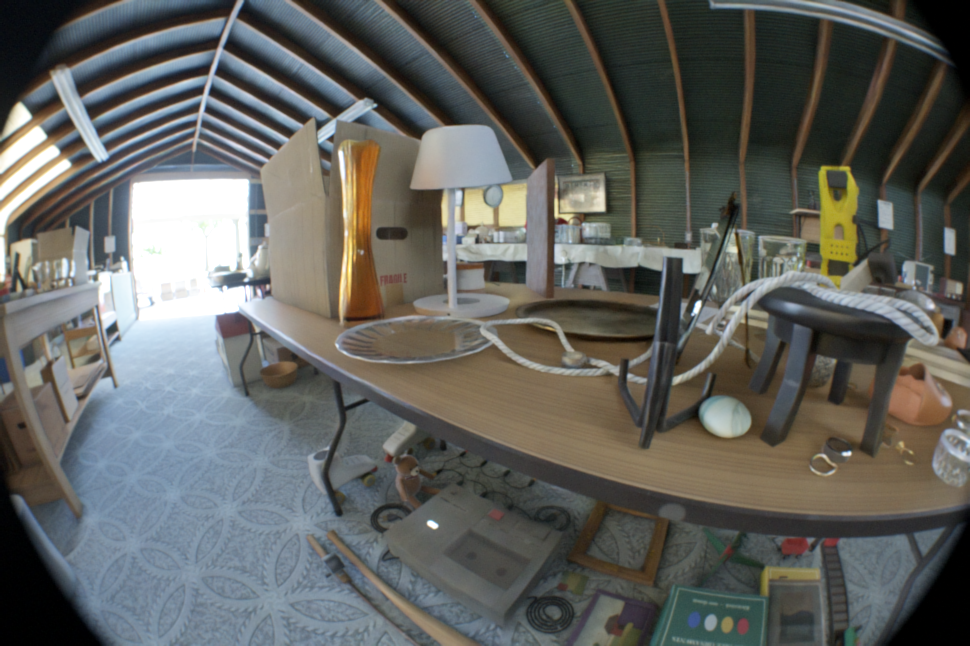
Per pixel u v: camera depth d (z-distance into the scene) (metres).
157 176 3.129
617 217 3.237
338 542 0.665
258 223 5.298
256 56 1.960
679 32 1.369
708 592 0.403
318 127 3.406
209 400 1.366
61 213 1.403
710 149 2.430
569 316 0.525
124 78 0.842
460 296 0.659
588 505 0.897
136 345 2.032
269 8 1.381
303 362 2.067
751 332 0.404
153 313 3.776
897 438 0.081
